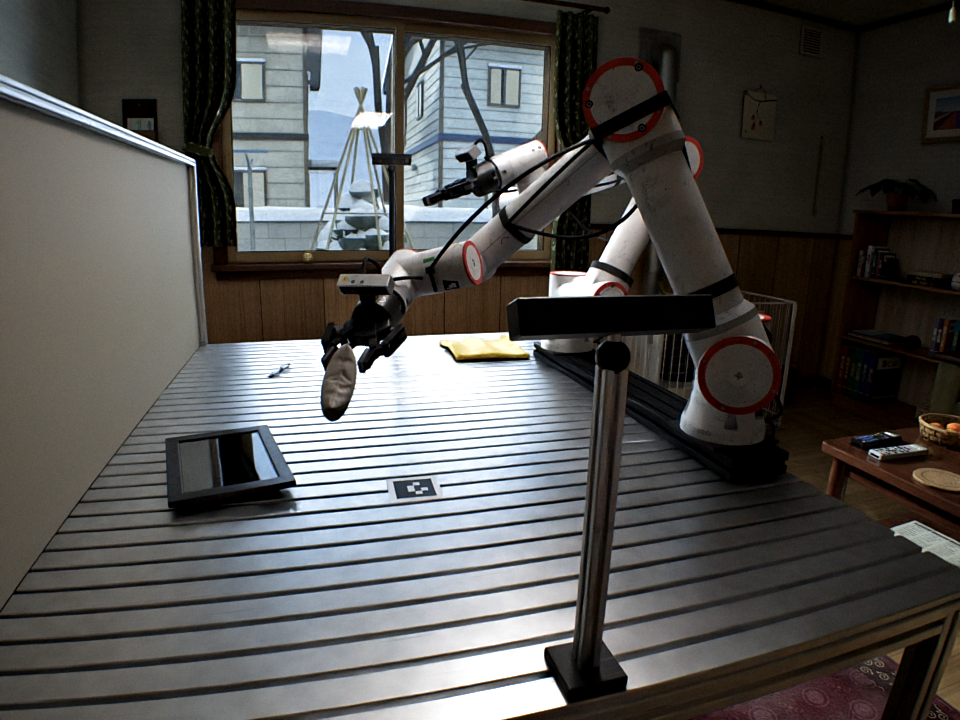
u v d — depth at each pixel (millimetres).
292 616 606
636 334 466
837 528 797
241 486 844
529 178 1389
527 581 680
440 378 1522
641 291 3545
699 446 1023
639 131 804
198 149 2550
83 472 842
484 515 832
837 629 588
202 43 2473
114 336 1021
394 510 839
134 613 588
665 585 678
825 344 4058
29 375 686
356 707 492
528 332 419
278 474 889
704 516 836
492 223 1083
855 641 592
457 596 656
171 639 555
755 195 3616
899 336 3391
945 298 3145
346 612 622
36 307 712
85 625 561
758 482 947
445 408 1296
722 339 834
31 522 662
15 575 608
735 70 3370
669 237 840
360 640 582
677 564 716
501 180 1362
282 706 484
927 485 1511
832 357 4003
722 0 3238
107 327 985
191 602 618
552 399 1368
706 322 466
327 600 633
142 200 1218
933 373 3244
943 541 1753
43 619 562
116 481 887
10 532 608
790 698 1341
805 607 628
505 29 2946
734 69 3366
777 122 3537
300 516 812
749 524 820
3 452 609
